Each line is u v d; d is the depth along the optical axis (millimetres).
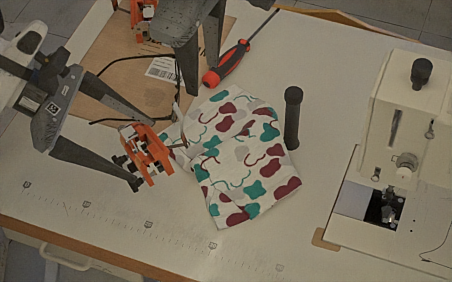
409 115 939
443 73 960
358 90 1303
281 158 1191
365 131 996
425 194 1176
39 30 1009
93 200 1182
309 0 2536
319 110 1279
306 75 1325
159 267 1112
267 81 1319
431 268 1101
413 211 1158
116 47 1367
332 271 1103
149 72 1330
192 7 775
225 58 1313
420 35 2433
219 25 877
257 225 1150
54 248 1234
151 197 1183
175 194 1185
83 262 1234
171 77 1322
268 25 1399
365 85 1310
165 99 1293
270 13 1417
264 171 1186
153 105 1286
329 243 1129
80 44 1378
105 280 1945
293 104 1144
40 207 1176
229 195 1173
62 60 991
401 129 964
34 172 1214
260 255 1120
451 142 938
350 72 1328
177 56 849
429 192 1178
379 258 1116
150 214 1165
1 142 1251
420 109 927
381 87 948
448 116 922
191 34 787
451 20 2470
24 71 1002
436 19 2474
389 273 1100
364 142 1014
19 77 1002
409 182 1037
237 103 1284
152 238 1140
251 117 1250
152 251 1127
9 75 1000
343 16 1846
